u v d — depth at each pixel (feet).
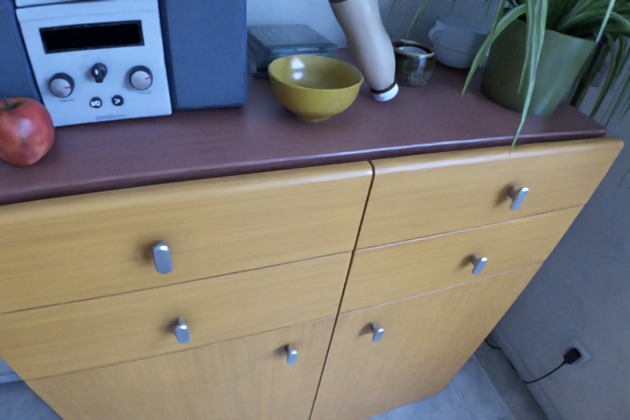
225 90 1.564
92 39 1.269
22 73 1.253
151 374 1.929
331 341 2.318
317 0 2.329
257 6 2.244
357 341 2.435
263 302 1.800
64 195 1.235
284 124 1.635
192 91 1.522
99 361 1.713
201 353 1.936
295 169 1.389
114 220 1.217
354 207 1.548
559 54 1.724
